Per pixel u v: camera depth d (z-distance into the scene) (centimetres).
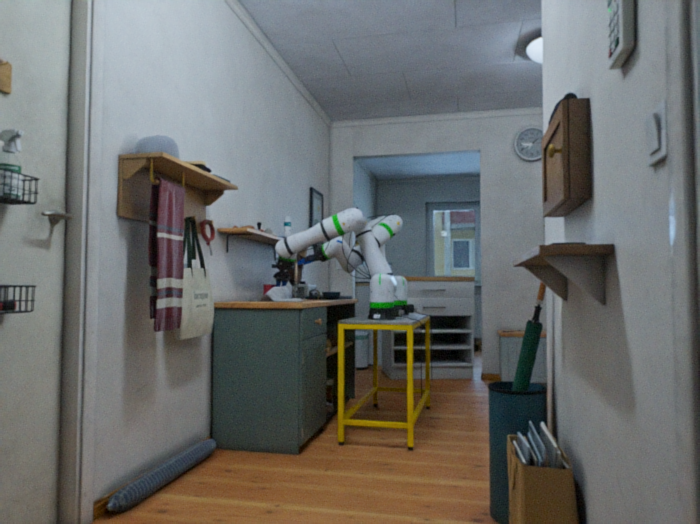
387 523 181.4
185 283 229.2
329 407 341.8
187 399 248.1
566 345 162.8
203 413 263.1
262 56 345.0
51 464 174.5
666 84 77.7
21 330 163.2
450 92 438.7
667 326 81.8
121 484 199.9
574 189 130.1
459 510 192.3
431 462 245.9
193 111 255.9
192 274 233.9
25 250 164.9
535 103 464.1
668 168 77.2
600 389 122.5
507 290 474.2
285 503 198.3
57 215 169.4
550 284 161.6
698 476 70.2
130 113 207.3
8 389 158.3
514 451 155.1
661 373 84.5
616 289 109.0
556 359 180.7
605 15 115.6
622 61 100.9
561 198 133.5
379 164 689.5
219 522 182.0
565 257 119.7
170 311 206.6
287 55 370.1
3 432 156.5
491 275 477.7
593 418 129.4
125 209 200.8
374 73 400.6
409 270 773.4
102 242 190.6
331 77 408.2
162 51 229.8
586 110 130.4
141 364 213.0
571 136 130.8
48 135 174.5
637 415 96.4
